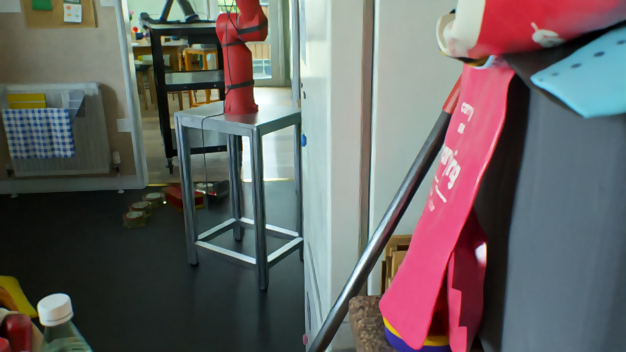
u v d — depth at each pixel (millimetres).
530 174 426
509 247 478
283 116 2261
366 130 721
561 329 365
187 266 2609
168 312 2234
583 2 298
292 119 2322
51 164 3456
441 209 501
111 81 3418
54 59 3341
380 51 677
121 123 3504
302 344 2023
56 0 3219
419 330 511
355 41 670
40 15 3238
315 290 1046
